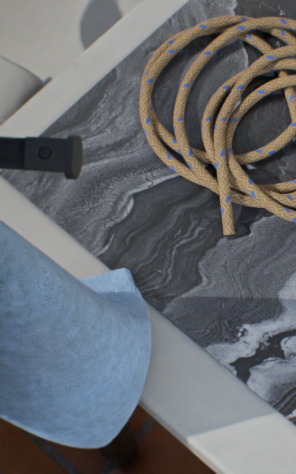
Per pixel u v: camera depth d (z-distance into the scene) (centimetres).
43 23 113.2
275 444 62.9
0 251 46.4
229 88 72.2
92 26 113.2
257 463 62.4
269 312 66.1
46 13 113.7
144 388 64.1
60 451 134.3
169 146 70.9
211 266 67.3
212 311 66.0
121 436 122.4
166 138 70.3
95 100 72.2
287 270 67.3
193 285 66.7
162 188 69.5
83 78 73.3
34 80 83.7
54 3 114.3
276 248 68.0
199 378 64.5
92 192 69.2
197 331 65.4
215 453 62.6
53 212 68.5
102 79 72.9
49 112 72.0
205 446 62.7
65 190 69.2
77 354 54.5
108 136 71.0
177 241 67.9
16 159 30.8
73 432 61.5
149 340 62.5
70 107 71.9
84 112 71.8
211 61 73.8
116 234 68.0
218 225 68.5
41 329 51.5
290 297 66.6
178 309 66.0
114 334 57.2
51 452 134.3
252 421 63.5
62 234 68.2
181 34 73.8
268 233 68.4
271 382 64.2
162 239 68.0
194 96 72.6
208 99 72.5
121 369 58.9
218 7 75.8
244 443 62.9
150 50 74.0
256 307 66.2
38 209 68.9
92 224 68.3
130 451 130.5
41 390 56.9
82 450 134.4
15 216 68.7
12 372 55.3
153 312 66.2
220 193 67.7
